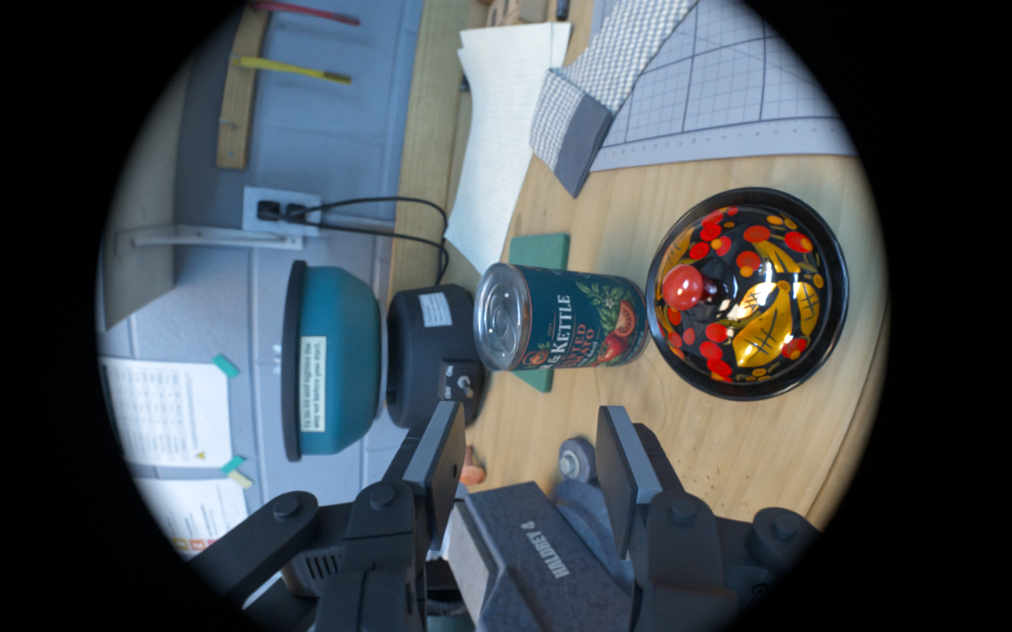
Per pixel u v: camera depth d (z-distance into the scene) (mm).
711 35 179
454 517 258
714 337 128
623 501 73
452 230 586
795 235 110
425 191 613
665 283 125
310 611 59
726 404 178
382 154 588
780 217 116
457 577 249
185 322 519
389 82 559
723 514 172
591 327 200
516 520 240
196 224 493
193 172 473
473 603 221
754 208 124
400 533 58
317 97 521
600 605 179
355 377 366
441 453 82
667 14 202
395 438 738
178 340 520
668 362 163
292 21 471
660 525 58
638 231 238
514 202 399
